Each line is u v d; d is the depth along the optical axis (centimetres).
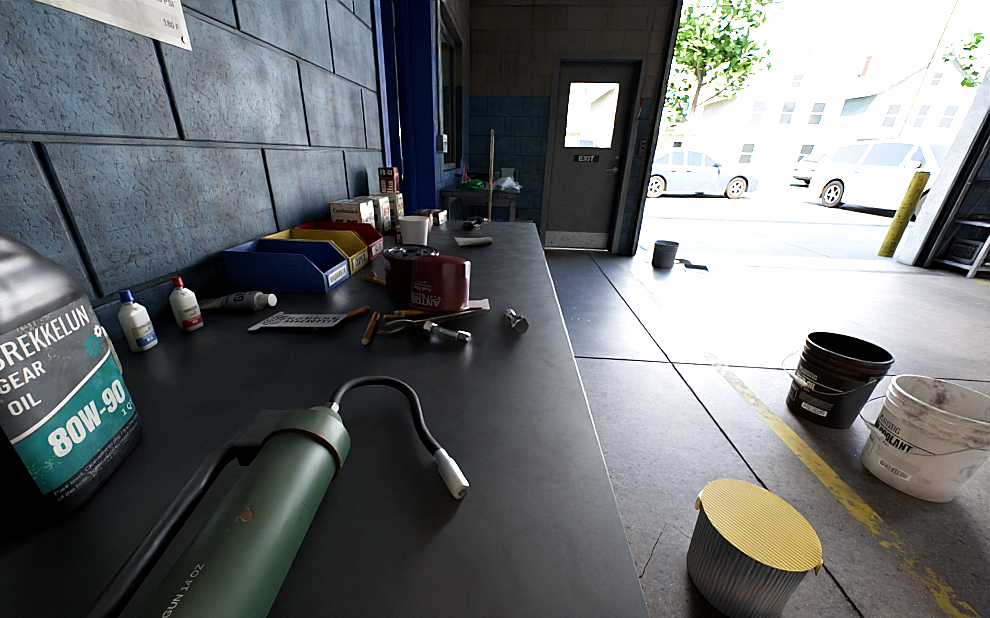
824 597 102.6
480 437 34.9
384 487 29.5
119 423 30.7
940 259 428.5
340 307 63.3
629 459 148.0
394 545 25.1
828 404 164.9
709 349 235.8
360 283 75.1
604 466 32.0
